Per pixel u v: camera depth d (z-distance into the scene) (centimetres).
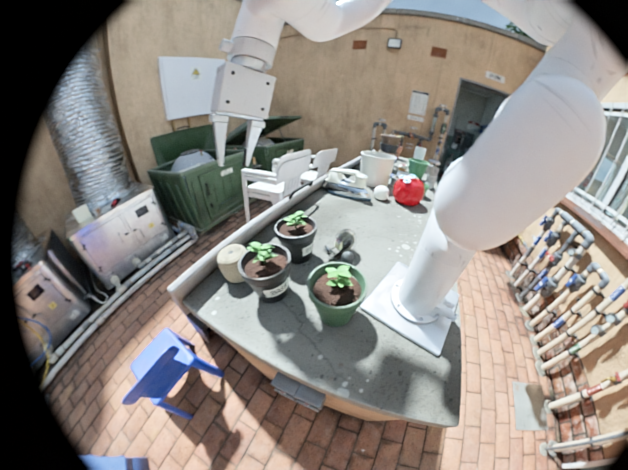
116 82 72.8
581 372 59.3
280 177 141.2
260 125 26.7
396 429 71.2
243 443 57.4
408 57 180.9
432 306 33.3
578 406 49.3
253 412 70.4
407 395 25.2
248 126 26.1
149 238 130.6
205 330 51.3
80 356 49.7
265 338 30.6
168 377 47.8
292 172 151.8
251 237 52.8
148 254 132.7
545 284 110.4
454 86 185.9
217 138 22.5
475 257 191.6
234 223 196.2
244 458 51.9
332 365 28.6
